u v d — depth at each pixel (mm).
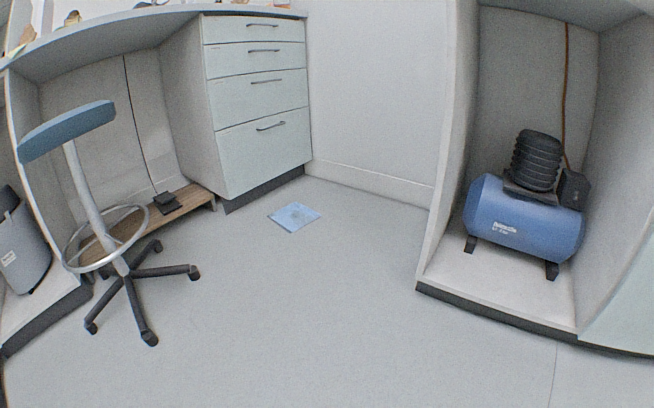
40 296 379
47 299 385
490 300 482
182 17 620
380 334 562
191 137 1011
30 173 345
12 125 222
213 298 667
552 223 450
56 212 534
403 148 1033
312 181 1360
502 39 586
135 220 884
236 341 543
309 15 991
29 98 350
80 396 244
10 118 208
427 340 529
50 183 543
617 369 209
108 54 679
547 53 503
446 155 427
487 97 718
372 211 1074
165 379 406
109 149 898
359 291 696
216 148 891
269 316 621
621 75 249
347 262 807
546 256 484
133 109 951
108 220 972
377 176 1163
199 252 854
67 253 508
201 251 860
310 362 501
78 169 415
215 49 731
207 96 790
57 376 245
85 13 504
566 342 394
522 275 528
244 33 797
